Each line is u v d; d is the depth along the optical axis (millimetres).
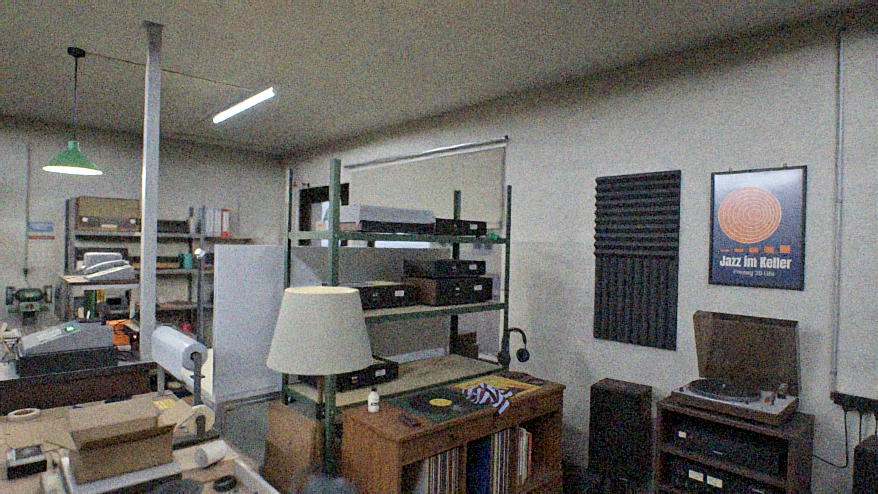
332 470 2131
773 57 2410
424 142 4329
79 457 1448
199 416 1930
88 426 1621
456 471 2096
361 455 2015
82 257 4606
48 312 4771
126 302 4840
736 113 2531
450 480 2075
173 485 1466
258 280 2432
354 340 1706
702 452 2293
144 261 2519
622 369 2969
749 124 2486
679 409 2288
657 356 2815
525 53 2827
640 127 2907
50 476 1530
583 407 3157
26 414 2084
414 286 2655
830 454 2221
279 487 2241
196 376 2042
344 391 2366
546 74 3165
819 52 2272
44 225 4734
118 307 4794
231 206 5957
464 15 2374
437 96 3702
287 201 2421
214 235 5537
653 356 2832
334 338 1658
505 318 2902
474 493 2314
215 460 1719
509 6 2271
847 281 2189
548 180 3378
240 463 1615
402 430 1901
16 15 2441
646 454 2673
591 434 2694
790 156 2355
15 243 4589
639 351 2894
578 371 3188
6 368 2327
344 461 2108
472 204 3871
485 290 2901
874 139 2124
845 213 2197
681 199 2730
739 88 2521
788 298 2354
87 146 4959
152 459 1582
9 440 1858
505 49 2777
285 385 2439
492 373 2838
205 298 5746
